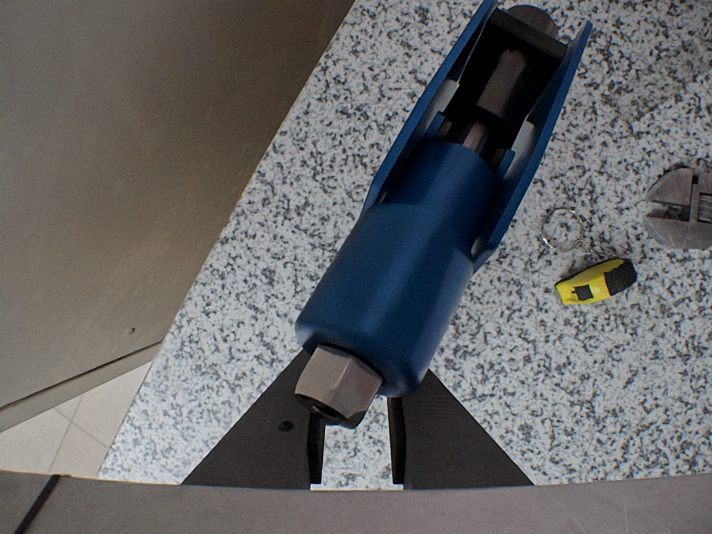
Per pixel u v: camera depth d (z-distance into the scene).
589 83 0.342
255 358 0.382
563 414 0.359
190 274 0.694
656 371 0.349
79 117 0.321
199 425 0.391
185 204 0.557
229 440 0.091
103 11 0.285
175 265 0.627
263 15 0.471
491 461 0.085
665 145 0.339
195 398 0.390
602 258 0.349
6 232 0.314
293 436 0.092
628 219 0.345
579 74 0.343
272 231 0.375
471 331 0.363
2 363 0.383
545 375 0.359
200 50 0.410
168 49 0.369
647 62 0.336
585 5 0.339
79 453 1.311
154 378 0.393
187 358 0.389
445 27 0.352
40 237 0.351
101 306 0.499
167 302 0.670
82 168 0.355
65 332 0.457
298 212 0.372
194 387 0.390
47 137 0.303
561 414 0.359
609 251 0.348
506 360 0.361
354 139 0.364
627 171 0.343
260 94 0.575
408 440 0.091
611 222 0.347
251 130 0.612
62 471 1.322
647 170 0.341
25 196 0.313
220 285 0.382
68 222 0.374
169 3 0.337
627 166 0.343
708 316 0.342
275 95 0.617
